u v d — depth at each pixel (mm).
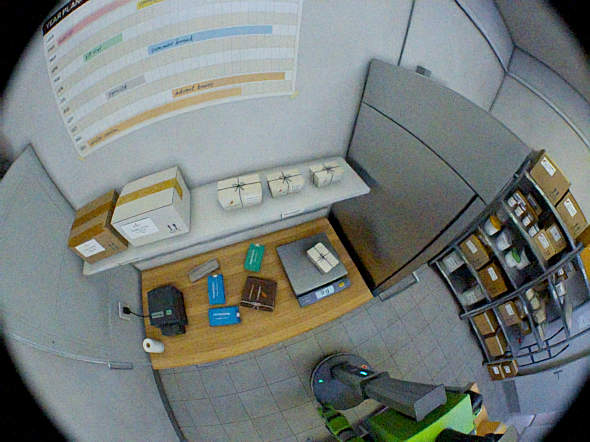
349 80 592
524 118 750
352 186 768
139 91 317
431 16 364
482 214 1590
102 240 380
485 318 1278
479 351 1270
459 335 1466
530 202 859
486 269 1309
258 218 623
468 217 407
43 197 190
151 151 481
